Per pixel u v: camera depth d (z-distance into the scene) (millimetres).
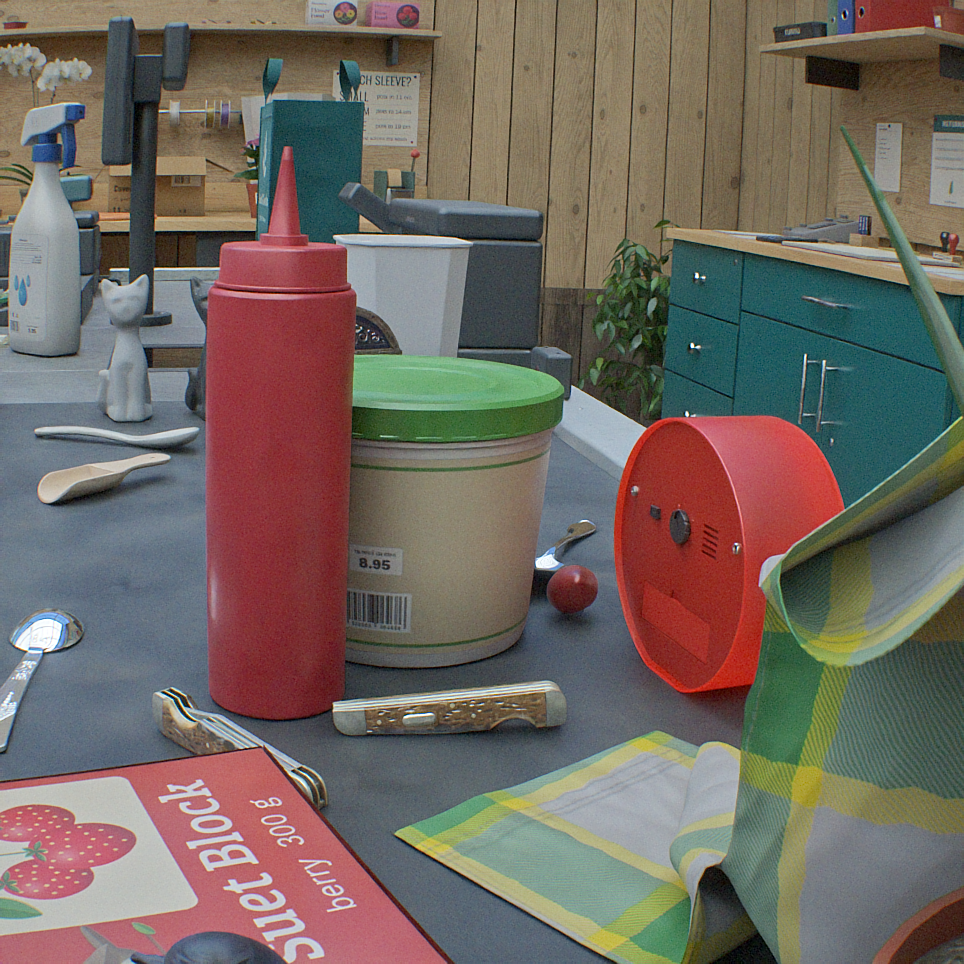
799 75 4102
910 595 196
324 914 276
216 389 436
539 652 538
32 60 3418
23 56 3394
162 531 683
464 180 4376
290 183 434
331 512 449
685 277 3693
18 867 280
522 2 4263
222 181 4162
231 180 4168
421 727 451
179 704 435
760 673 267
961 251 3250
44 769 404
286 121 1816
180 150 4101
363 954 261
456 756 437
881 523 225
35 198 1239
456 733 456
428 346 962
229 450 436
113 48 1338
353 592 503
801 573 226
